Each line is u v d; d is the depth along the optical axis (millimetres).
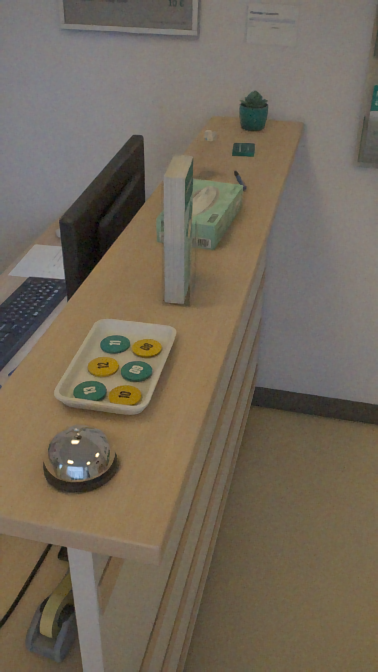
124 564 884
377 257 2190
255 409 2607
